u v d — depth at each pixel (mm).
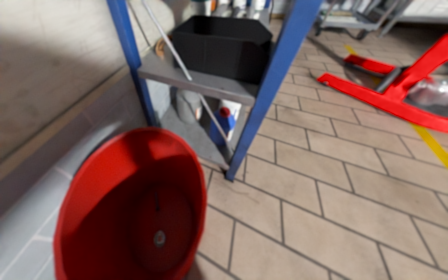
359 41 1433
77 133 327
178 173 497
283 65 246
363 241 456
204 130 660
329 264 426
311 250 448
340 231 475
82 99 319
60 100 284
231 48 317
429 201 518
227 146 598
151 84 568
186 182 476
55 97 275
